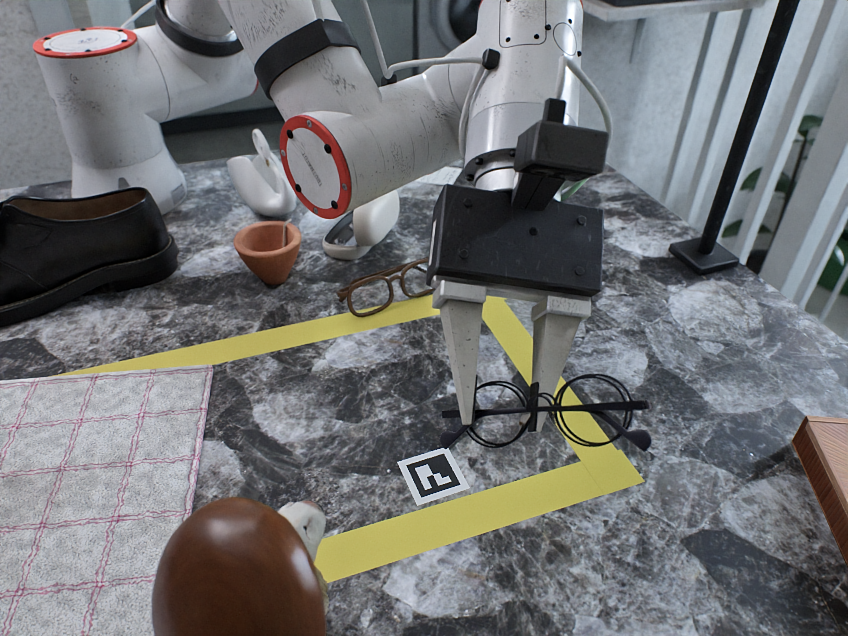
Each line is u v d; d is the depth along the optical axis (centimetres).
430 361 64.6
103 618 43.6
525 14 44.5
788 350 66.5
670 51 159.6
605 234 83.9
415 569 47.1
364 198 48.2
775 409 60.0
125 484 52.2
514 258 42.1
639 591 46.0
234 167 84.0
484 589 46.0
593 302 72.5
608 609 44.9
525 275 41.9
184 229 83.8
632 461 55.1
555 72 43.7
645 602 45.3
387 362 64.4
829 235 128.5
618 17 118.1
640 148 174.9
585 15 146.0
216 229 83.9
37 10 109.6
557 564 47.5
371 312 69.9
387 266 77.6
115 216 68.5
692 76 155.9
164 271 74.4
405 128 48.5
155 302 71.6
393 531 49.5
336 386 61.7
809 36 171.6
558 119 36.8
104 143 79.3
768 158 139.8
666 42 157.6
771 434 57.6
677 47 159.5
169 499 51.1
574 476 53.7
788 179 160.2
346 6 276.0
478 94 45.3
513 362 64.6
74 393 60.0
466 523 50.1
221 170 97.1
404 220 86.2
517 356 65.3
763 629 43.9
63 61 73.0
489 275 41.7
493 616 44.5
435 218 44.7
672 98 168.5
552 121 36.8
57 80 74.7
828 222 128.2
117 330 67.8
